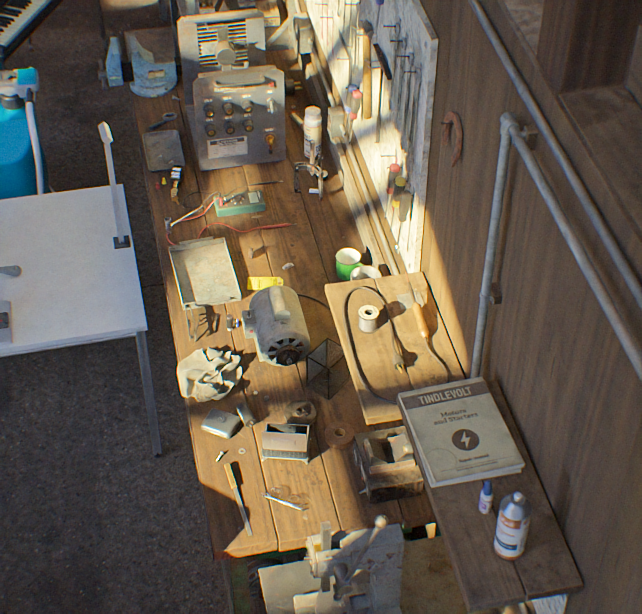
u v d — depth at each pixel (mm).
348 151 4586
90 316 4387
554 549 2740
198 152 4637
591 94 2449
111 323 4363
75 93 6622
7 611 4398
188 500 4736
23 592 4452
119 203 4828
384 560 3203
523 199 2706
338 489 3665
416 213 3588
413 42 3344
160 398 5099
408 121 3524
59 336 4317
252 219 4530
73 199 4843
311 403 3877
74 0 7279
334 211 4564
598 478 2508
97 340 4365
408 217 3694
